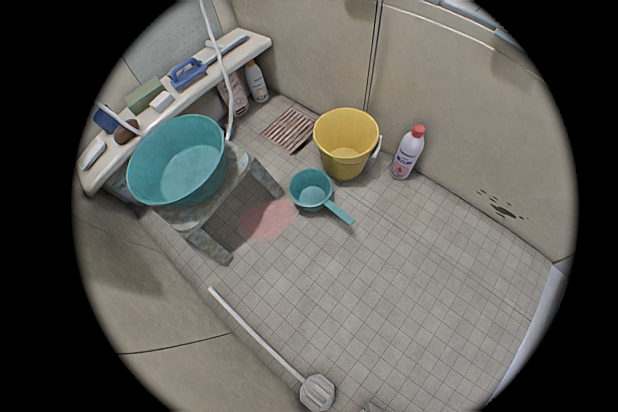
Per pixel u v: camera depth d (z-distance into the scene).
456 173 0.740
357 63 0.663
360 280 0.719
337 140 0.889
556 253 0.651
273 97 1.077
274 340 0.657
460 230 0.769
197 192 0.505
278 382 0.581
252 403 0.414
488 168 0.635
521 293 0.668
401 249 0.753
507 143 0.535
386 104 0.718
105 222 0.570
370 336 0.651
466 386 0.572
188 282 0.732
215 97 0.945
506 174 0.604
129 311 0.371
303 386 0.556
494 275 0.700
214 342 0.529
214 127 0.569
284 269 0.743
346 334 0.657
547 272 0.686
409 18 0.463
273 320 0.681
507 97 0.452
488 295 0.676
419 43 0.497
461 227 0.773
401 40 0.520
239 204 0.848
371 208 0.818
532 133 0.467
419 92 0.605
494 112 0.501
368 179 0.867
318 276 0.729
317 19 0.619
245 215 0.828
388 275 0.721
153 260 0.652
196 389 0.335
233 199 0.858
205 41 0.794
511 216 0.700
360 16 0.533
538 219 0.626
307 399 0.525
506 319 0.640
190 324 0.516
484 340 0.622
